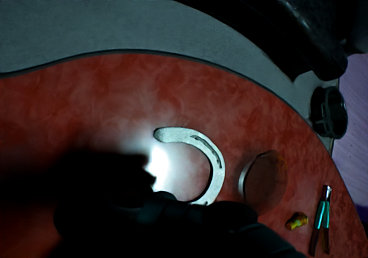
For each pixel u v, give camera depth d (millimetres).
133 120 230
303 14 580
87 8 690
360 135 1513
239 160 279
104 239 82
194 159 254
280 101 324
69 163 197
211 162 254
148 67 242
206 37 896
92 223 69
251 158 288
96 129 213
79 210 70
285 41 1055
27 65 588
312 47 654
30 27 600
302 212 336
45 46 617
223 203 85
